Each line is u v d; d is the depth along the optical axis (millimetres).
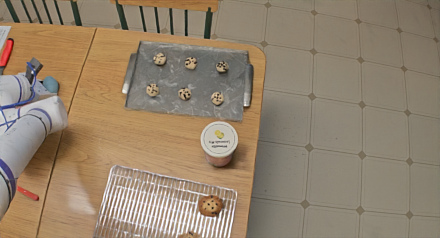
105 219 1113
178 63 1314
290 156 1981
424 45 2274
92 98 1264
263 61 1323
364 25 2313
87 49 1338
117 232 1083
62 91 1273
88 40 1353
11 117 982
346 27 2301
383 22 2330
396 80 2165
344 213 1868
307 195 1903
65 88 1278
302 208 1878
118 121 1233
